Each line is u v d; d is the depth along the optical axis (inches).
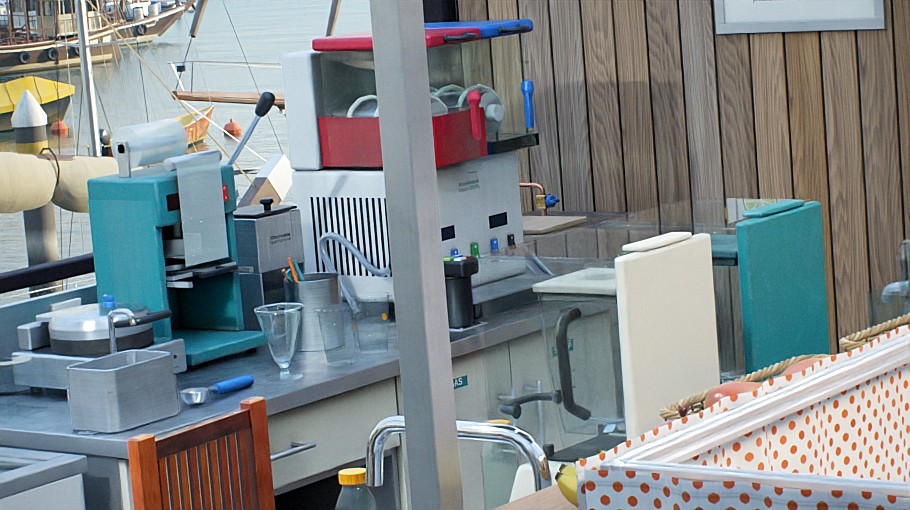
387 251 226.39
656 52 258.42
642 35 259.11
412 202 102.99
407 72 102.30
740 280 140.06
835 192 248.51
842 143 247.17
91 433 186.15
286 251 221.23
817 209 145.24
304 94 229.31
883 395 100.49
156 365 188.76
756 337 140.34
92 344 200.05
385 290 227.25
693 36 255.45
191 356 207.82
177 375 206.94
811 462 95.34
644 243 132.40
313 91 228.97
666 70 258.04
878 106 244.16
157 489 161.27
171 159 208.24
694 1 254.72
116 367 191.93
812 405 95.48
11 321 209.54
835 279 250.07
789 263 142.94
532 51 267.73
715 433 87.27
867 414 99.17
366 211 227.09
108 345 200.19
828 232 249.70
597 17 262.08
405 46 102.15
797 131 249.98
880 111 244.12
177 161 208.52
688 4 255.21
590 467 83.55
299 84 229.48
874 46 243.39
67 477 181.61
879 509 75.96
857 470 98.60
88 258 237.92
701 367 135.99
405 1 102.08
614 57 261.63
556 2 264.87
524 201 271.51
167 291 218.83
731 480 79.73
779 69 250.09
